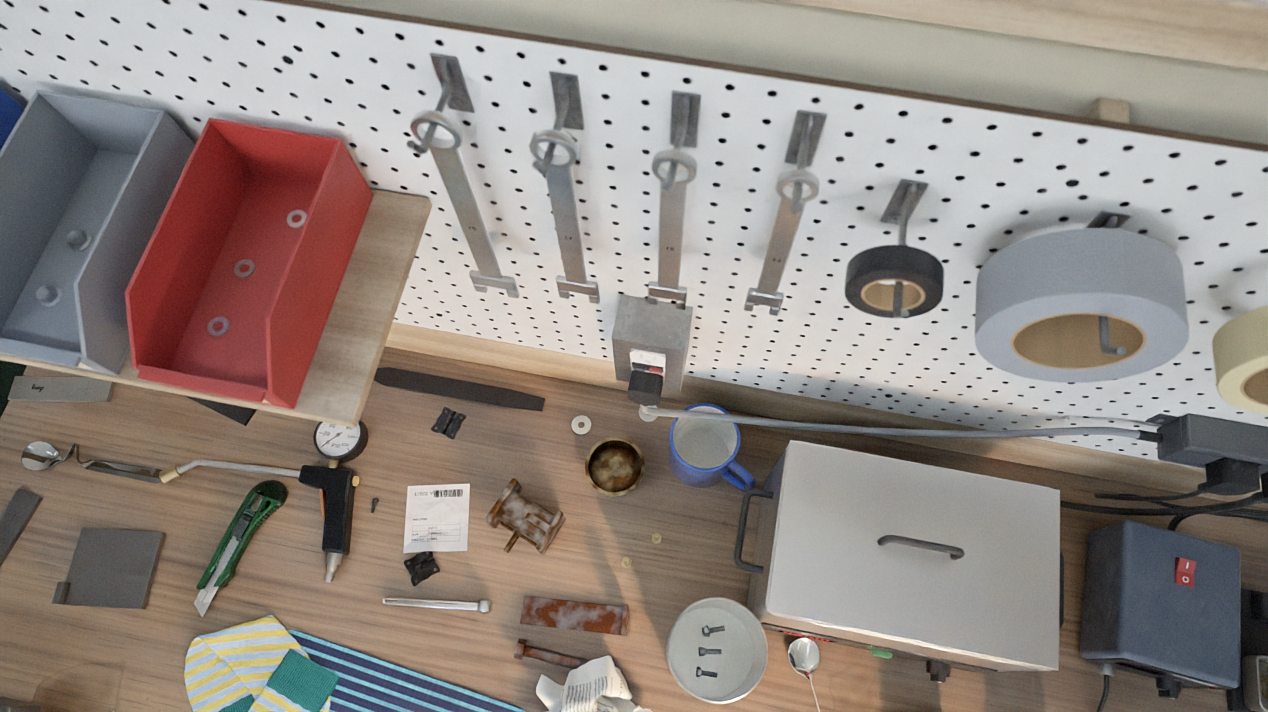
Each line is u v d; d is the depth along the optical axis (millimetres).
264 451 1016
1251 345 512
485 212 667
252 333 612
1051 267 497
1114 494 988
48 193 634
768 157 525
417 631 935
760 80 460
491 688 912
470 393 1033
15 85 626
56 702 910
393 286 630
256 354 605
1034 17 398
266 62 536
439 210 680
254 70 547
